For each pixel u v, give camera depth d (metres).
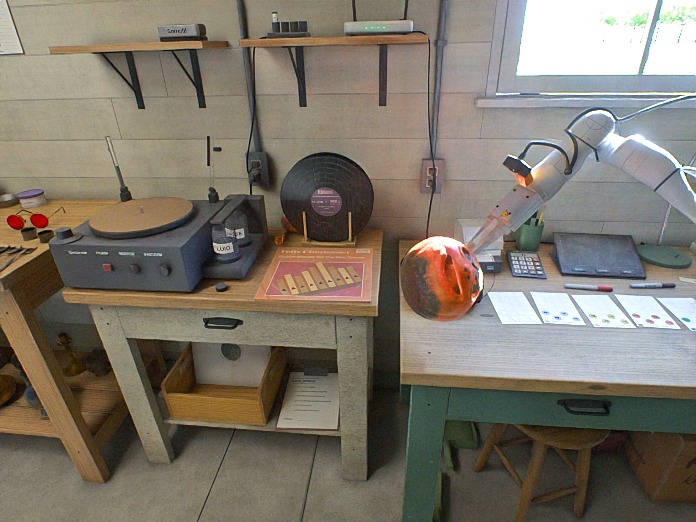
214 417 1.482
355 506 1.412
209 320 1.203
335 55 1.270
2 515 1.398
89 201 1.547
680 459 1.282
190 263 1.117
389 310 1.701
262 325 1.193
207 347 1.599
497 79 1.257
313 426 1.464
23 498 1.452
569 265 1.271
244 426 1.479
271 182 1.488
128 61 1.336
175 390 1.511
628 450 1.529
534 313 1.092
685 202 0.784
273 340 1.216
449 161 1.388
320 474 1.521
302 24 1.132
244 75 1.324
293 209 1.347
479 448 1.602
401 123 1.346
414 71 1.268
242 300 1.111
